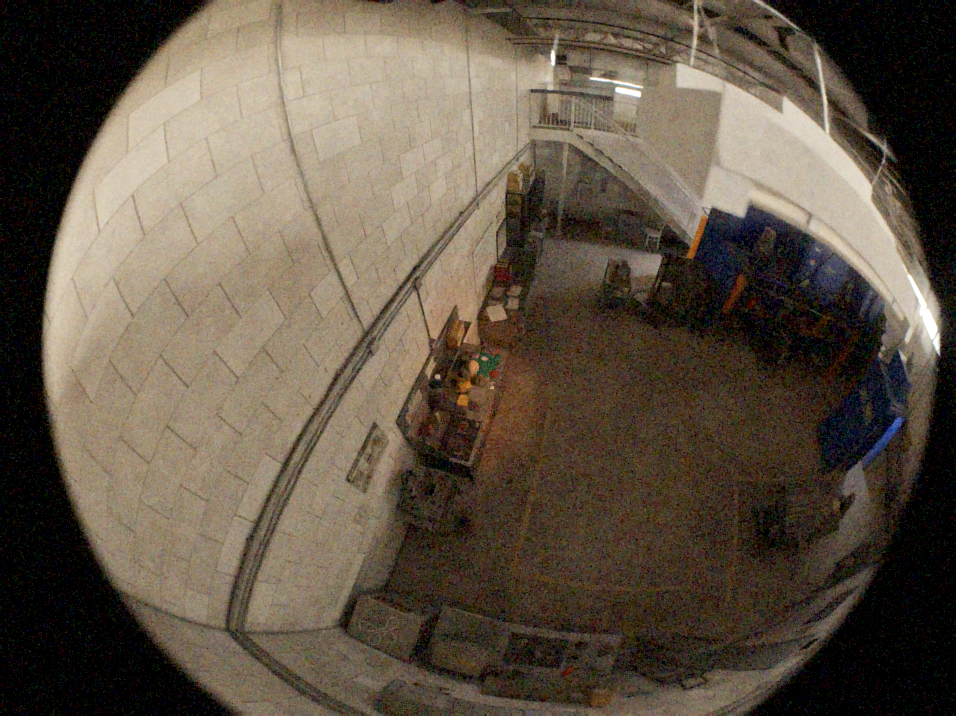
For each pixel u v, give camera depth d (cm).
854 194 9.5
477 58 256.0
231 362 102.1
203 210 71.0
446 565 310.2
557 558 310.5
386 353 240.3
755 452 362.5
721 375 474.0
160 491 56.1
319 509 171.4
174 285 66.9
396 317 245.8
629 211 749.8
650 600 253.0
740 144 15.5
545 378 495.5
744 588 217.4
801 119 14.6
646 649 199.1
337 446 190.0
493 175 428.4
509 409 459.7
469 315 451.4
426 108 202.8
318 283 151.1
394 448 279.5
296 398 147.4
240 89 57.2
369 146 157.7
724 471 354.2
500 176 462.7
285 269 125.2
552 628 234.0
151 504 48.0
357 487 218.2
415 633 178.8
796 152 12.9
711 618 204.5
